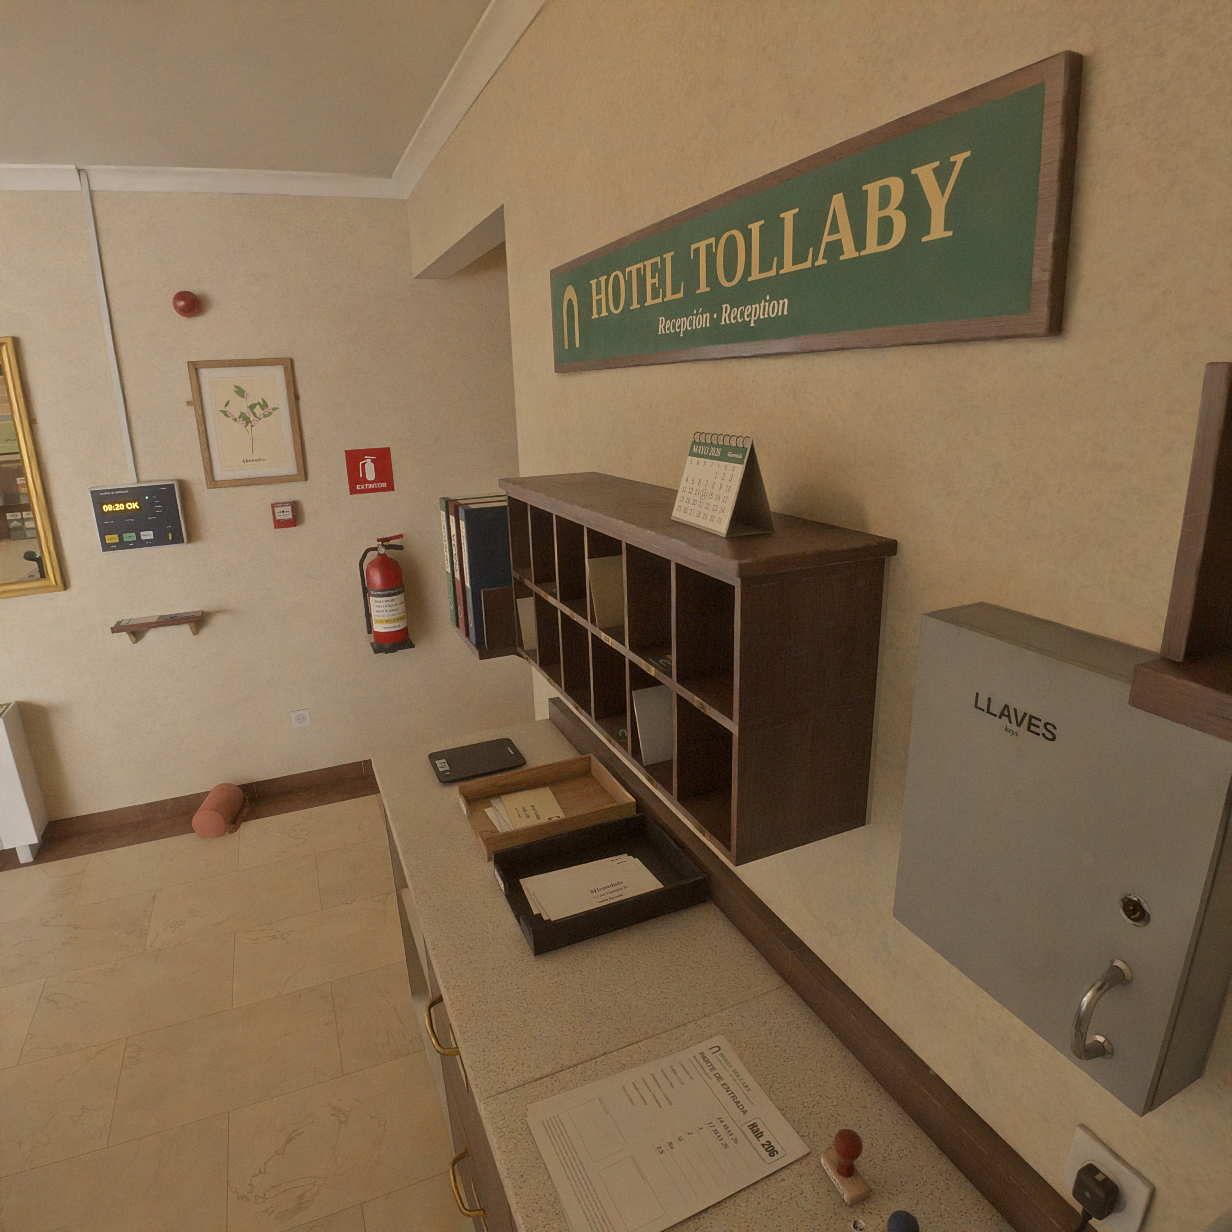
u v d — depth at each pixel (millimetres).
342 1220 1684
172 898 2855
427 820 1687
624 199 1397
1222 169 525
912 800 804
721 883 1356
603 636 1221
